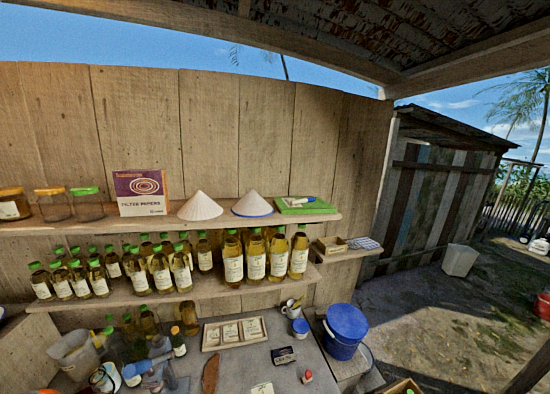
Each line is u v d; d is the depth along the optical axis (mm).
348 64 818
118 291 645
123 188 519
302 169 867
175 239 807
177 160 711
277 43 715
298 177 875
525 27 474
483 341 1586
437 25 596
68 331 792
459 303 2089
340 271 1158
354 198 1002
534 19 458
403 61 866
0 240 600
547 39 376
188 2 636
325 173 906
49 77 508
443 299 2169
